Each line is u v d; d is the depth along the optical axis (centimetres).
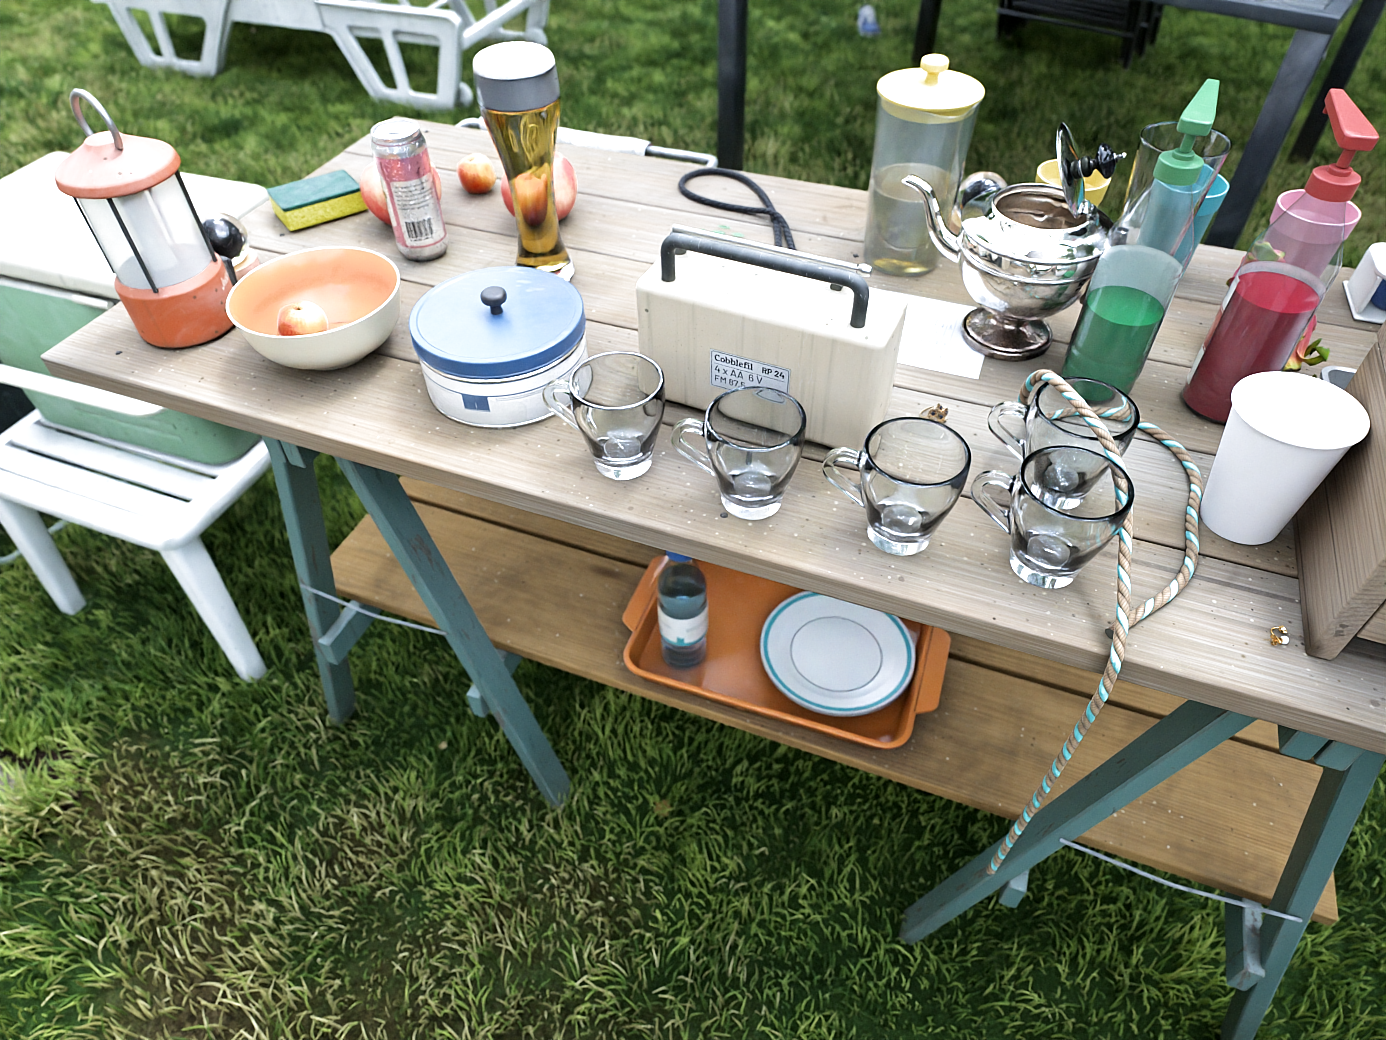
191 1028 115.8
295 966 124.5
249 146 303.7
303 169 290.8
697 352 79.6
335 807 137.0
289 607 168.6
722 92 253.7
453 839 135.3
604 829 137.5
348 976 123.5
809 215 111.4
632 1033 118.0
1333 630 62.5
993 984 118.5
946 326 94.2
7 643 163.8
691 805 139.9
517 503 79.7
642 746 145.2
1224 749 111.3
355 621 132.1
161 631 161.4
